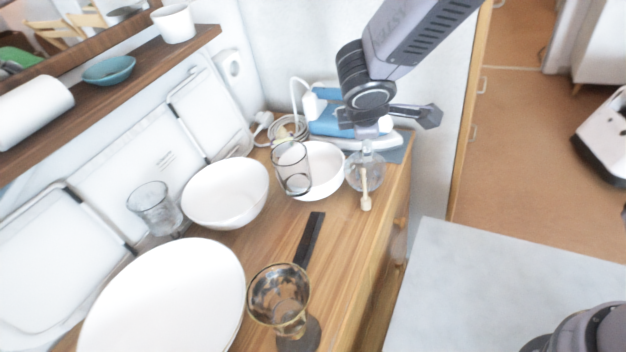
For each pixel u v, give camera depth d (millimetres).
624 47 1888
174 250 607
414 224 1150
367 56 321
